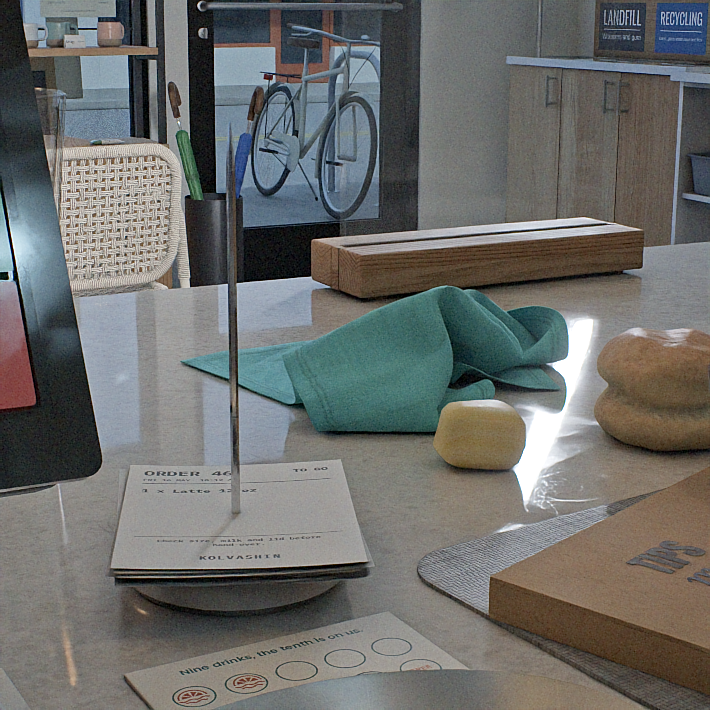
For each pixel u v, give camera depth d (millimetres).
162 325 834
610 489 552
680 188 4589
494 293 933
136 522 452
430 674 362
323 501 473
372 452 597
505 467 570
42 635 420
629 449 603
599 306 894
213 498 477
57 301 353
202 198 4752
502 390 695
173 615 435
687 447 593
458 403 573
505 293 933
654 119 4773
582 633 408
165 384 703
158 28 4680
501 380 689
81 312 868
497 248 941
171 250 3270
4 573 466
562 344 731
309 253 5578
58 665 401
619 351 602
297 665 399
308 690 353
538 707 353
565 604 410
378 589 456
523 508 531
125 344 786
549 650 410
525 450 601
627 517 478
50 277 355
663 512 482
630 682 389
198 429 628
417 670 362
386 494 545
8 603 443
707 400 590
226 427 632
